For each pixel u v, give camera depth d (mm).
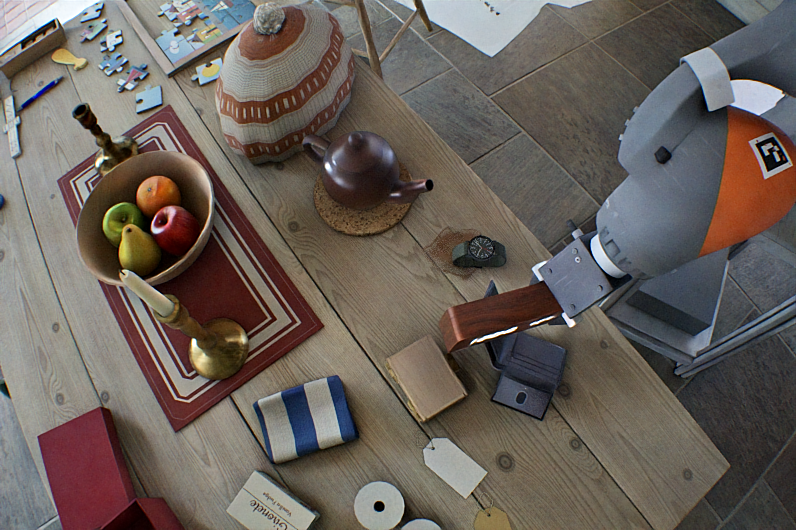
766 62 342
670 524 646
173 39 1024
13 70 1023
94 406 723
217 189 872
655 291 1332
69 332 771
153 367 746
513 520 660
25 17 2298
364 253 821
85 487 645
